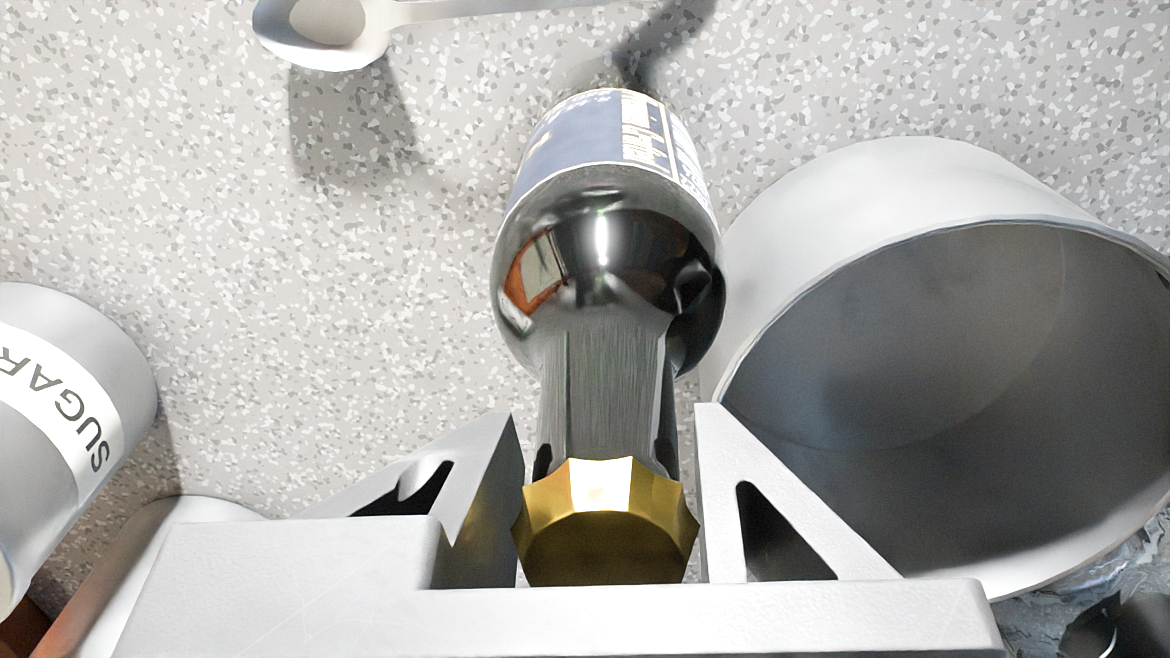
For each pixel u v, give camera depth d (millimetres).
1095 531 270
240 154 289
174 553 88
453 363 334
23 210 302
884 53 266
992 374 326
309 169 291
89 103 280
